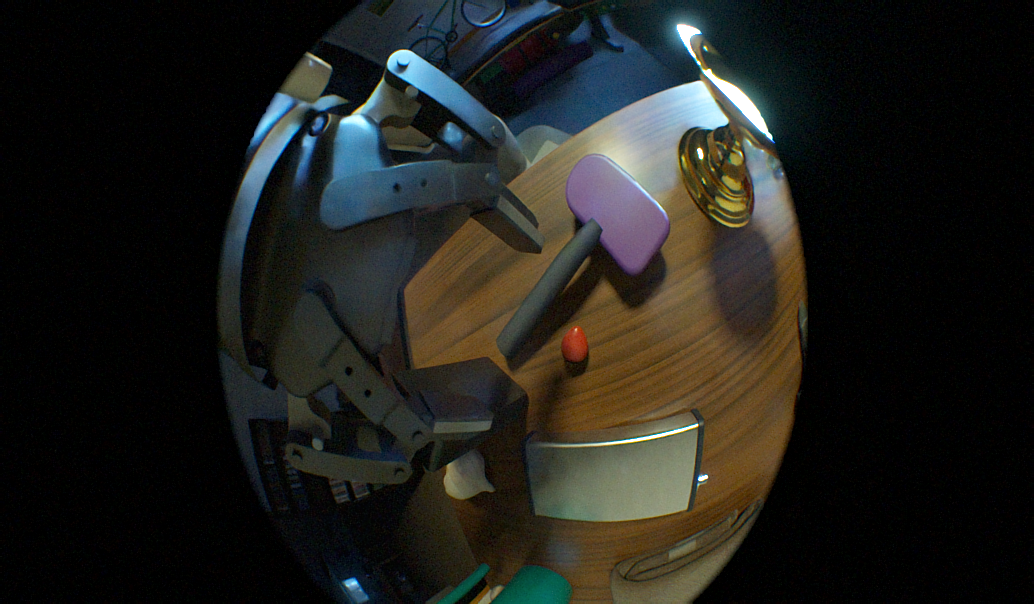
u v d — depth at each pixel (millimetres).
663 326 142
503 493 222
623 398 159
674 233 136
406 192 51
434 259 302
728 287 105
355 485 957
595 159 141
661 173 138
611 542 143
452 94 54
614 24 613
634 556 123
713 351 114
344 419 66
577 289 186
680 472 100
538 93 981
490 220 93
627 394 157
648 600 64
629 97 680
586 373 179
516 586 153
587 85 804
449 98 54
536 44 824
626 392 158
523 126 1035
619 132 158
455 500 272
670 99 118
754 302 86
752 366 84
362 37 793
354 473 53
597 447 143
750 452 69
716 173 88
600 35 642
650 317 149
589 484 143
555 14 479
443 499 1358
